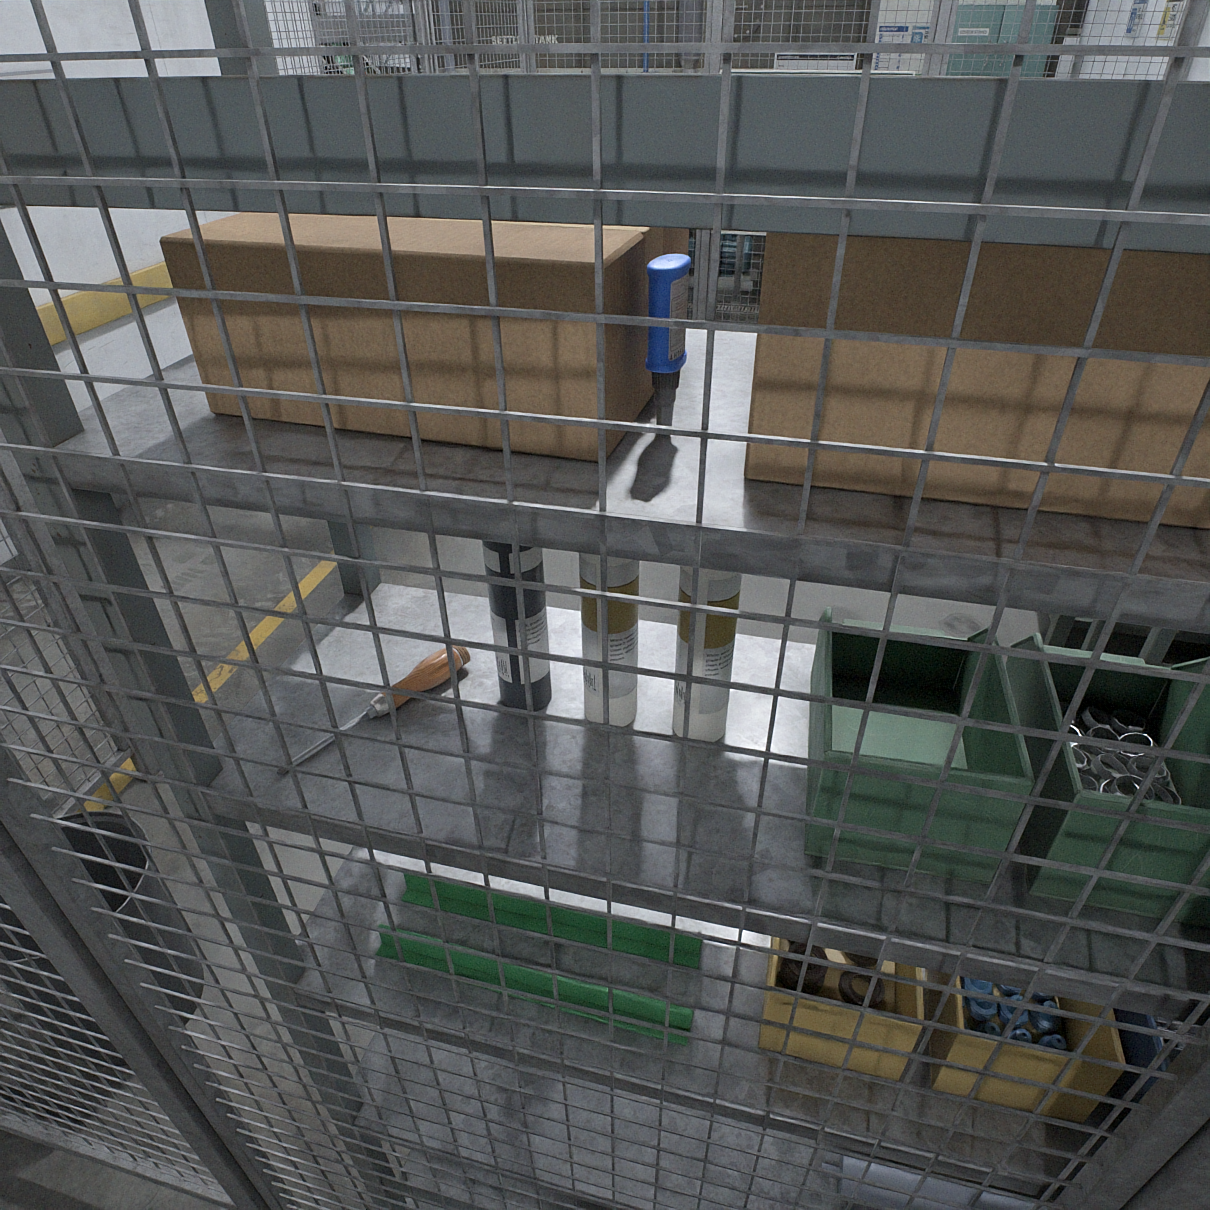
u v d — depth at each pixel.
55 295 0.428
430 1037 0.920
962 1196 1.031
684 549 0.464
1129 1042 0.817
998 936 0.618
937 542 0.434
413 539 3.544
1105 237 0.332
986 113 0.318
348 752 0.782
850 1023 0.812
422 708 0.831
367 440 0.547
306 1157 1.613
